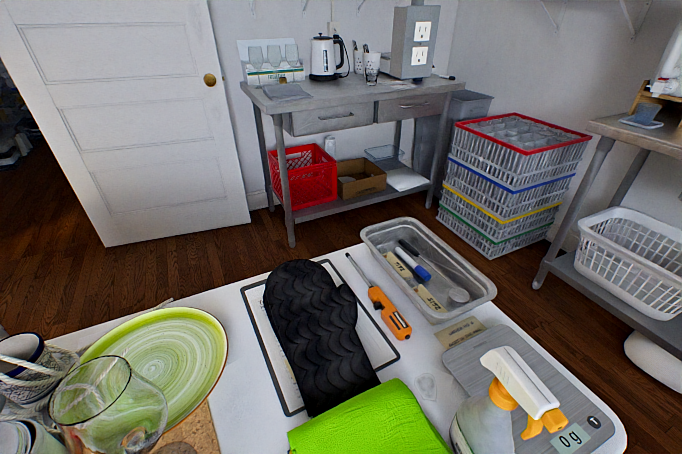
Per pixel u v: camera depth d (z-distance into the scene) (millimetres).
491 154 1716
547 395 318
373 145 2583
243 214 2191
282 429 498
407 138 2697
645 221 1524
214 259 1941
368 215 2337
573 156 1738
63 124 1604
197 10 1521
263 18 1804
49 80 1504
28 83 1478
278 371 571
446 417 512
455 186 2024
